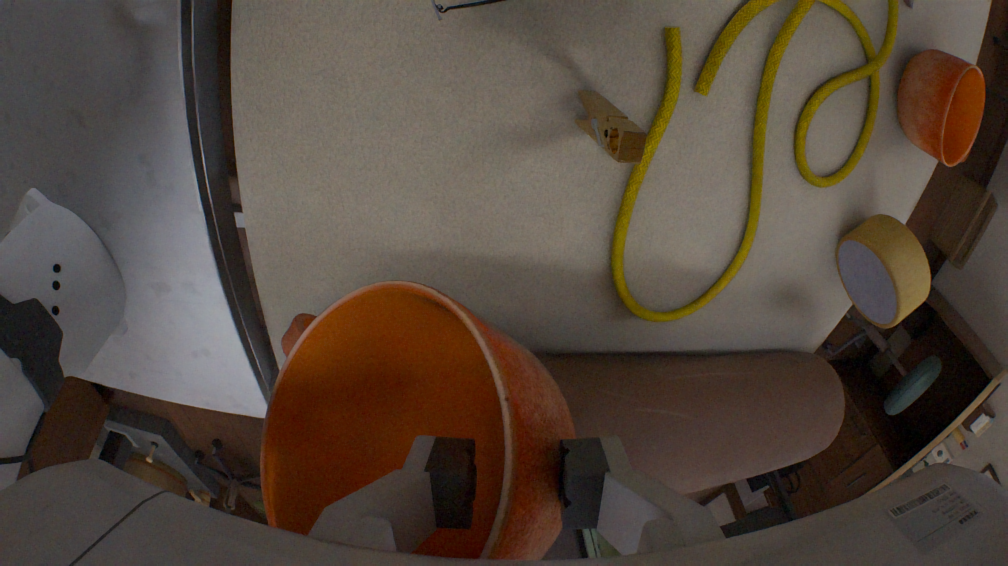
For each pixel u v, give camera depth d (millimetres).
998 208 889
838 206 298
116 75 160
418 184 248
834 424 341
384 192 247
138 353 322
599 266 305
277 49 179
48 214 189
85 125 171
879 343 1264
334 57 188
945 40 173
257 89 191
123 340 307
